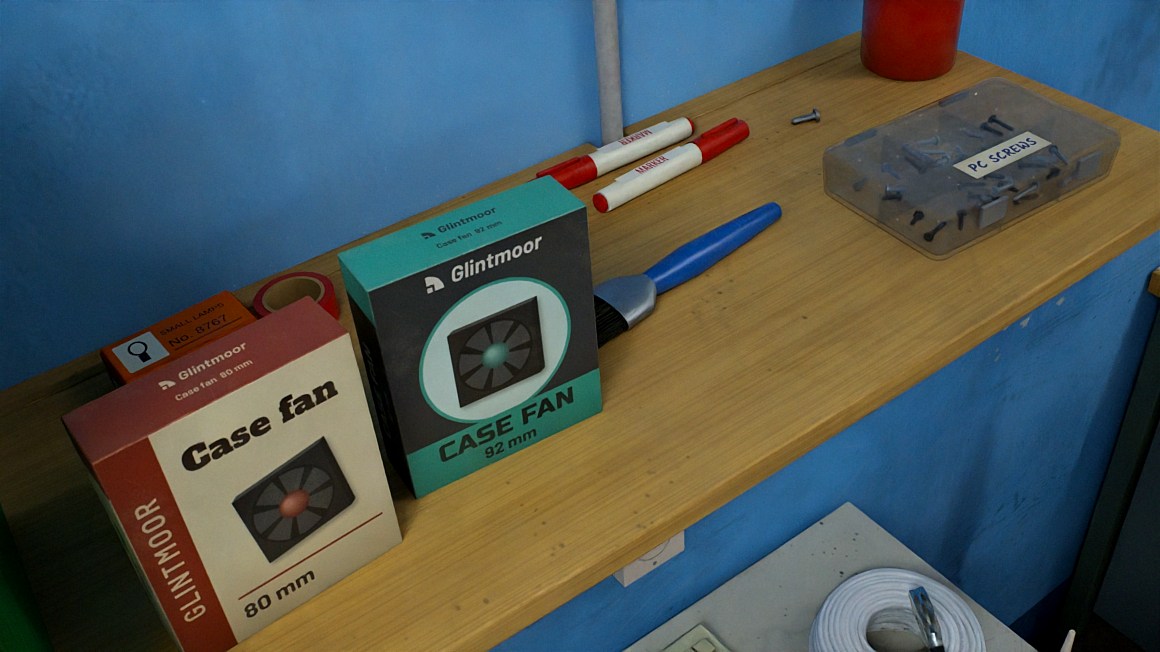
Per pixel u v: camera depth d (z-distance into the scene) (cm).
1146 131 78.7
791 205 74.2
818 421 58.3
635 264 70.2
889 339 63.0
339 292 70.0
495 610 50.3
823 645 111.3
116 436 41.7
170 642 50.0
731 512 120.7
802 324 64.5
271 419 45.1
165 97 62.5
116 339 67.9
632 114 84.1
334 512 49.8
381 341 49.6
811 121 82.7
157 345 62.9
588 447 58.0
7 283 62.2
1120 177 74.3
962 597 120.8
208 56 62.8
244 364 44.5
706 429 58.4
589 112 81.5
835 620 113.1
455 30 71.5
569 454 57.7
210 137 65.2
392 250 50.0
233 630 49.1
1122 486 181.3
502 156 78.8
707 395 60.4
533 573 51.8
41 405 63.5
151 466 42.4
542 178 53.9
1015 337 141.3
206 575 46.6
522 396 56.1
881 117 82.5
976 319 63.8
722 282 68.1
